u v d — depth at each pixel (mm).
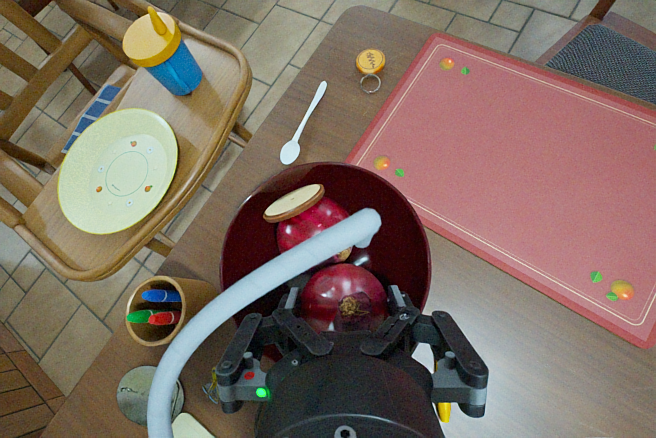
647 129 319
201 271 370
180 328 280
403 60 400
